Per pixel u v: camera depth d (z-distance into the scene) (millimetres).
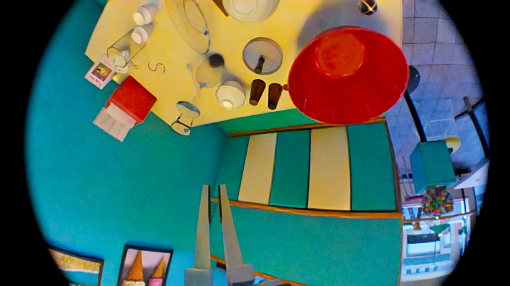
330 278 707
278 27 380
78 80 508
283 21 362
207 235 99
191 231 1072
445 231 1365
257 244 1001
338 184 873
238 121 1256
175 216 976
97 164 604
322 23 342
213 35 430
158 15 377
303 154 1062
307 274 773
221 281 1255
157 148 915
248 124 1265
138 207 770
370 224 762
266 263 907
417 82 986
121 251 630
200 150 1227
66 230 410
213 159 1347
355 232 781
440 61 754
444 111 1097
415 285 1427
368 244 712
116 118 627
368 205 745
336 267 727
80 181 520
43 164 364
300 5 316
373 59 360
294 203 949
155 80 641
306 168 1010
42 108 358
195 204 1137
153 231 823
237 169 1268
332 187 883
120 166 709
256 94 525
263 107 679
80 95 527
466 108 916
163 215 901
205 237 97
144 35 368
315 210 874
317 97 471
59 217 395
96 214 563
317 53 415
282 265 861
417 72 920
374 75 380
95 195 576
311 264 796
